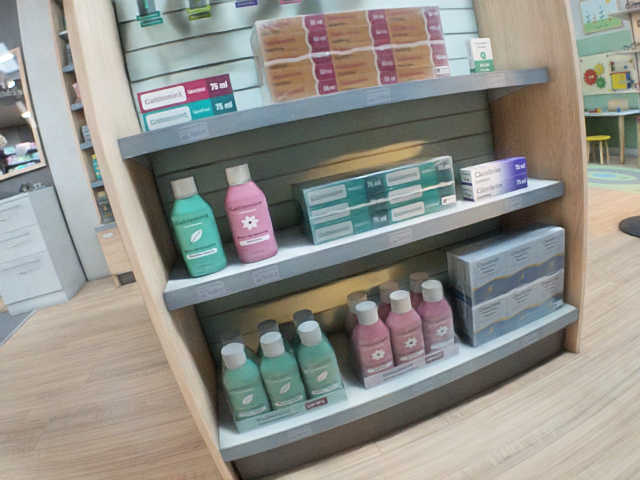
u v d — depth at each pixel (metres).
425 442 0.814
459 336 0.944
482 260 0.825
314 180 0.863
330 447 0.829
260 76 0.763
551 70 0.810
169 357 0.635
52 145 2.452
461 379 0.893
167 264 0.784
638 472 0.549
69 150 2.497
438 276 1.151
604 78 3.259
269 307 1.020
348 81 0.738
